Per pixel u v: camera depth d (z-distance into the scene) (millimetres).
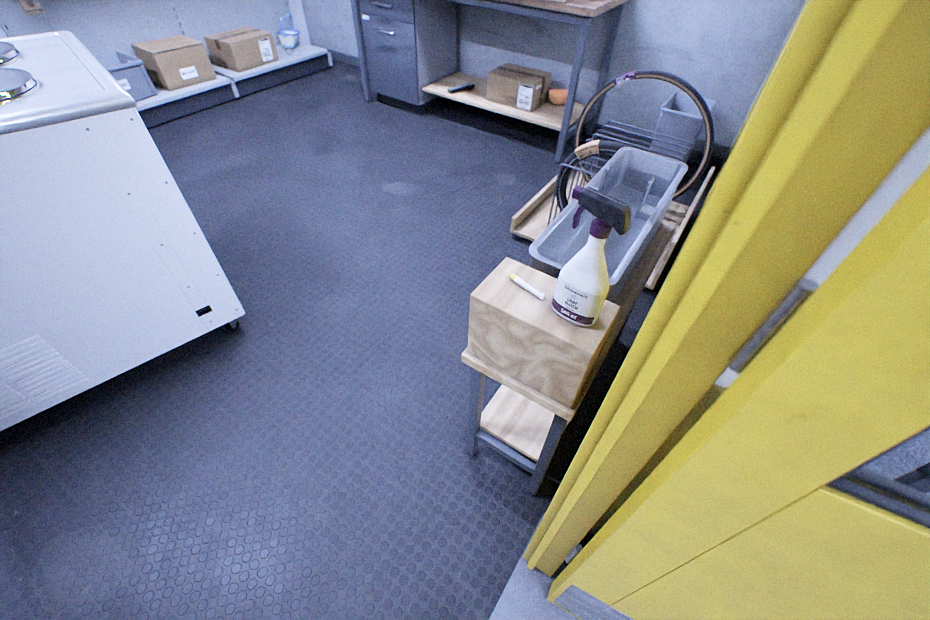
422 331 1724
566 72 2942
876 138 252
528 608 1089
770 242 319
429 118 3184
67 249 1140
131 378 1520
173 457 1327
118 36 2865
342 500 1257
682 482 475
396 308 1808
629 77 1930
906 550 382
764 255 328
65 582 1091
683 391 461
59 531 1172
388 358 1624
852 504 376
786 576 501
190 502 1237
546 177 2633
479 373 1017
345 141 2871
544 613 1083
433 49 3011
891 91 236
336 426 1420
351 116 3158
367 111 3232
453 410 1479
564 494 780
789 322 333
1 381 1209
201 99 3082
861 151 259
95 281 1229
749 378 366
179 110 2993
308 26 3972
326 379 1548
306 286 1881
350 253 2051
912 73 228
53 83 1069
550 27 2824
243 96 3345
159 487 1263
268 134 2902
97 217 1145
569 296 732
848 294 265
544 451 1075
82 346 1305
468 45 3217
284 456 1343
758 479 413
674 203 2383
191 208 2263
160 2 2975
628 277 1126
